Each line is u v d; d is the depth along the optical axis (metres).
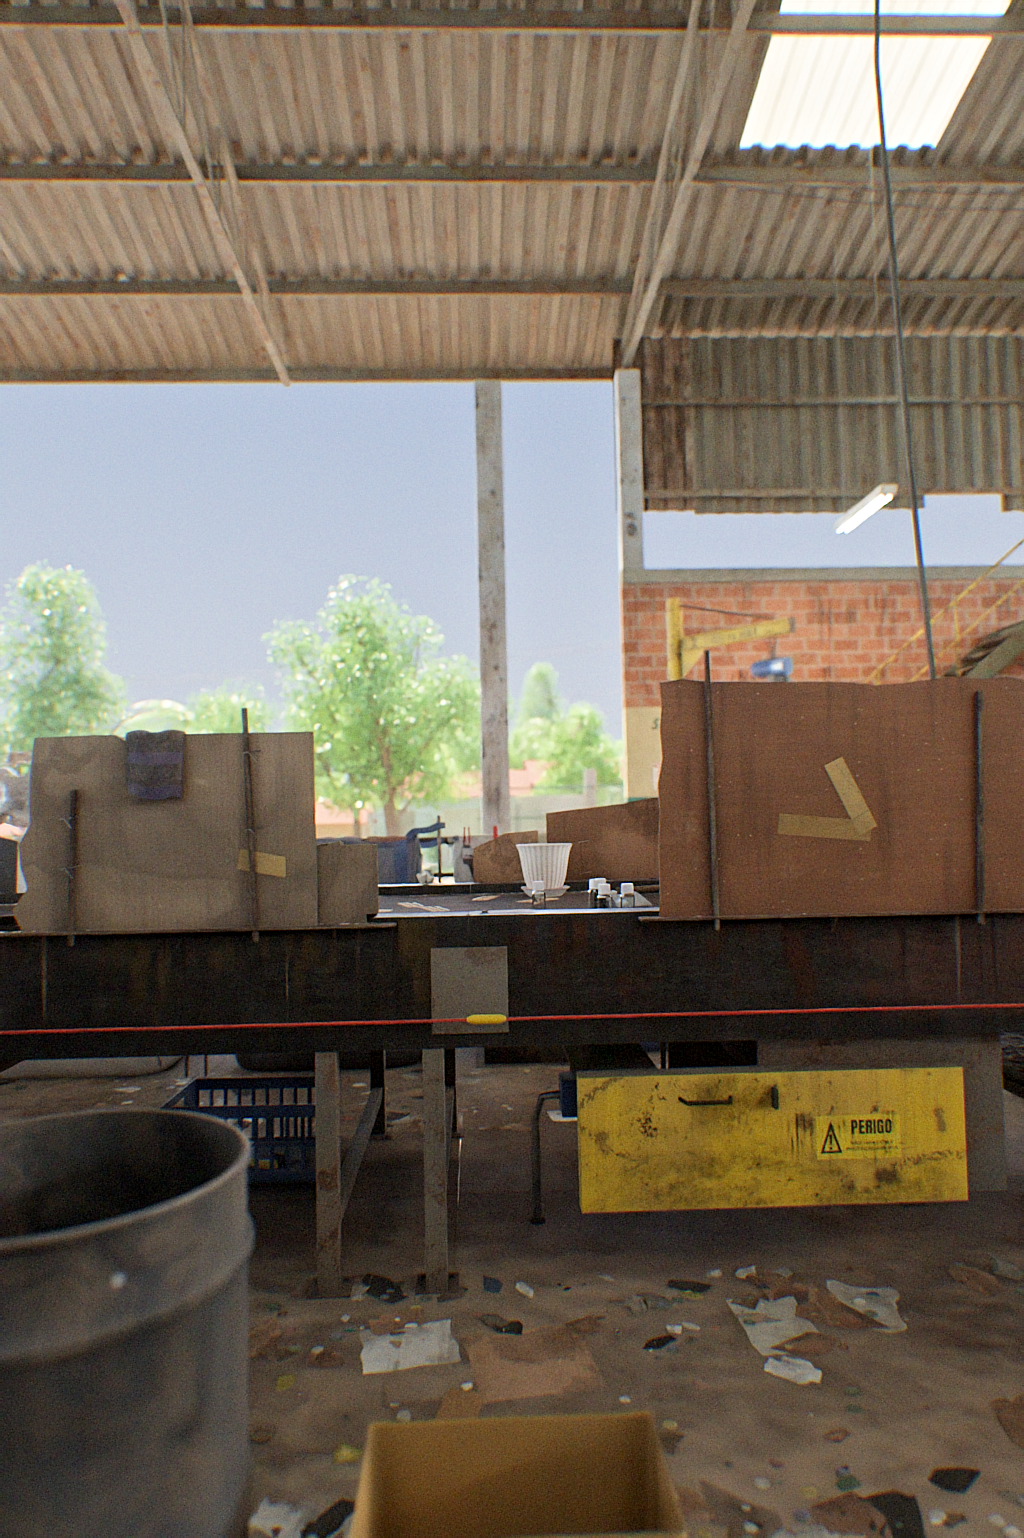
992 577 12.274
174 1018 2.283
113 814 2.248
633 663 12.096
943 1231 2.561
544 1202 2.808
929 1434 1.728
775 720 2.296
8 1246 0.945
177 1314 1.030
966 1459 1.660
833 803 2.305
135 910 2.253
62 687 35.477
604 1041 2.315
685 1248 2.491
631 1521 1.210
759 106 9.507
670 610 10.491
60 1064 4.298
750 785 2.297
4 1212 1.323
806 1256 2.432
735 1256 2.440
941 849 2.318
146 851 2.251
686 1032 2.322
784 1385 1.885
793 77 9.224
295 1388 1.907
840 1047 2.370
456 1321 2.151
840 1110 2.299
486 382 12.566
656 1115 2.284
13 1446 0.942
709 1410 1.811
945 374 12.739
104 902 2.251
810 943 2.342
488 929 2.317
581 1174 2.272
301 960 2.299
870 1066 2.331
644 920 2.276
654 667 12.103
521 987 2.314
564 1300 2.234
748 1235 2.561
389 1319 2.160
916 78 9.276
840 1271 2.349
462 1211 2.755
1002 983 2.354
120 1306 0.994
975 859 2.321
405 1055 4.380
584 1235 2.581
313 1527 1.525
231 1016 2.288
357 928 2.307
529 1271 2.381
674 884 2.297
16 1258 0.951
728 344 12.637
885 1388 1.868
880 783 2.308
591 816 3.607
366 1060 4.342
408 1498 1.202
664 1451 1.693
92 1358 0.975
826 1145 2.294
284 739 2.259
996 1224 2.598
